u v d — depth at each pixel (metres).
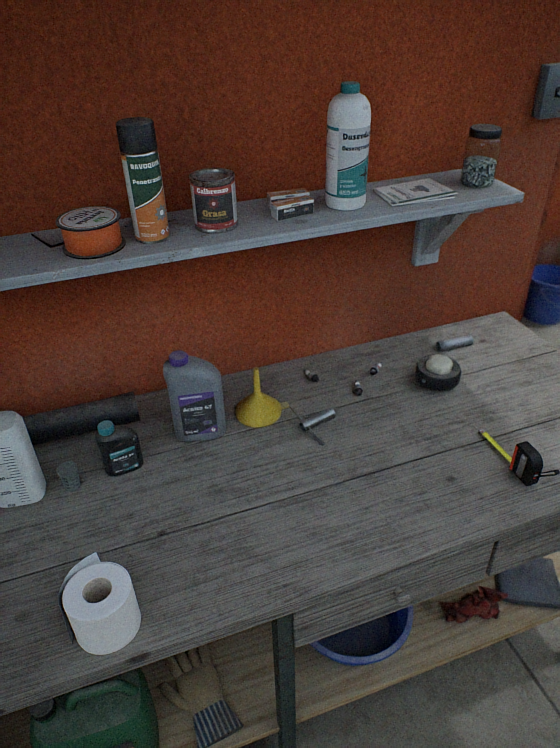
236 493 1.220
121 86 1.104
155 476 1.262
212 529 1.146
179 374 1.228
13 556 1.104
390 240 1.506
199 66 1.132
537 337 1.667
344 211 1.248
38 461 1.304
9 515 1.183
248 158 1.262
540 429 1.360
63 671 0.929
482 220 1.574
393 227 1.488
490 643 1.546
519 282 1.749
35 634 0.979
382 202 1.286
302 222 1.204
